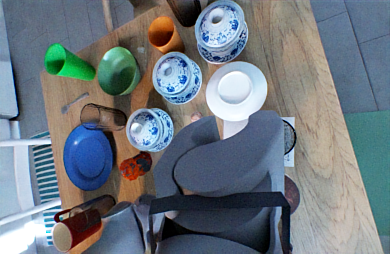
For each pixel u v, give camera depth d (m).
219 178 0.079
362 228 0.303
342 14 0.901
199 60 0.404
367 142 0.522
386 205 0.508
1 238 1.524
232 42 0.312
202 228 0.073
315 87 0.326
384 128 0.509
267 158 0.087
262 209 0.073
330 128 0.318
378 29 0.852
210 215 0.078
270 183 0.084
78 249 0.544
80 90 0.537
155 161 0.446
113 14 1.422
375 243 0.297
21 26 1.854
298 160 0.336
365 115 0.524
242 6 0.370
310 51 0.328
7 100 1.709
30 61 1.803
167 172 0.095
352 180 0.307
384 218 0.510
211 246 0.062
